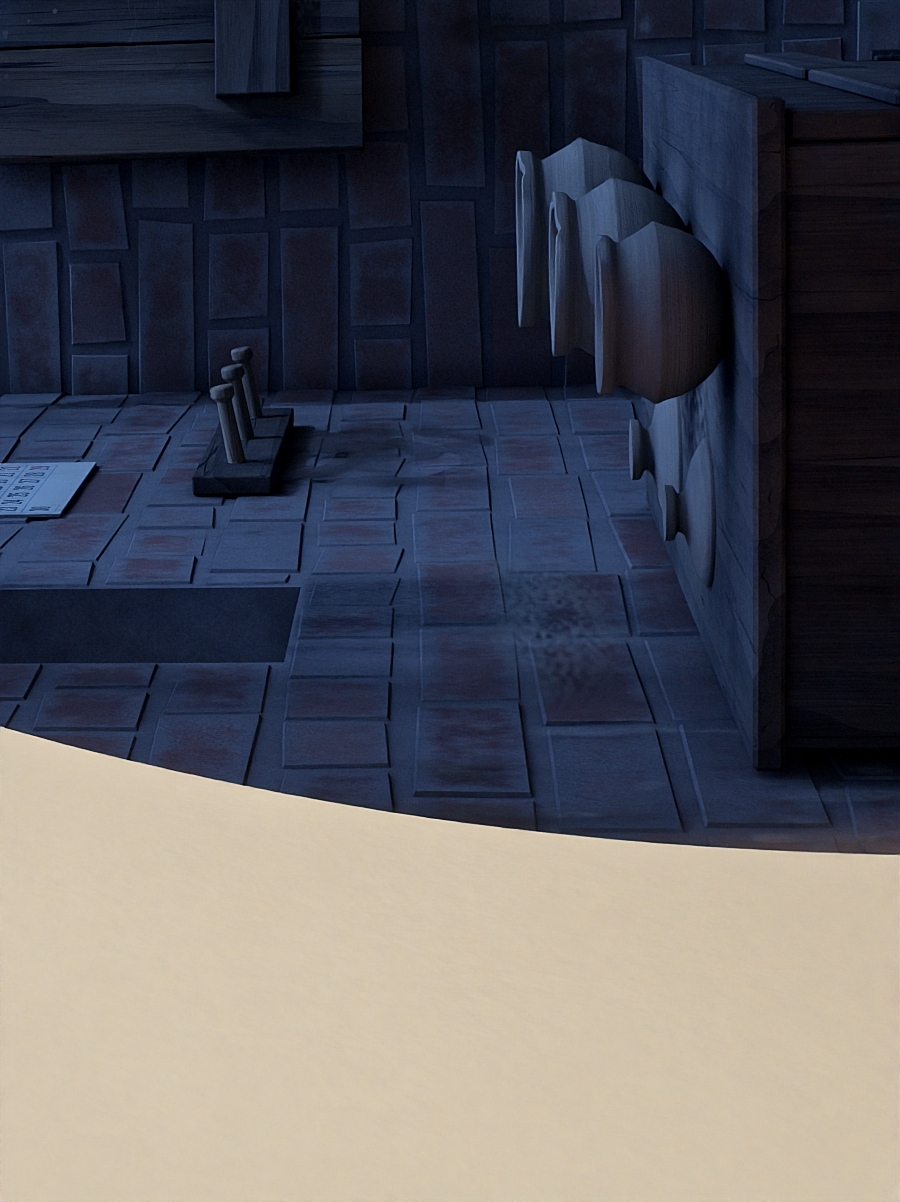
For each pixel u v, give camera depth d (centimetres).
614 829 167.3
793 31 338.8
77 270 356.2
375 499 276.7
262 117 332.0
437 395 344.0
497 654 212.1
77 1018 5.2
